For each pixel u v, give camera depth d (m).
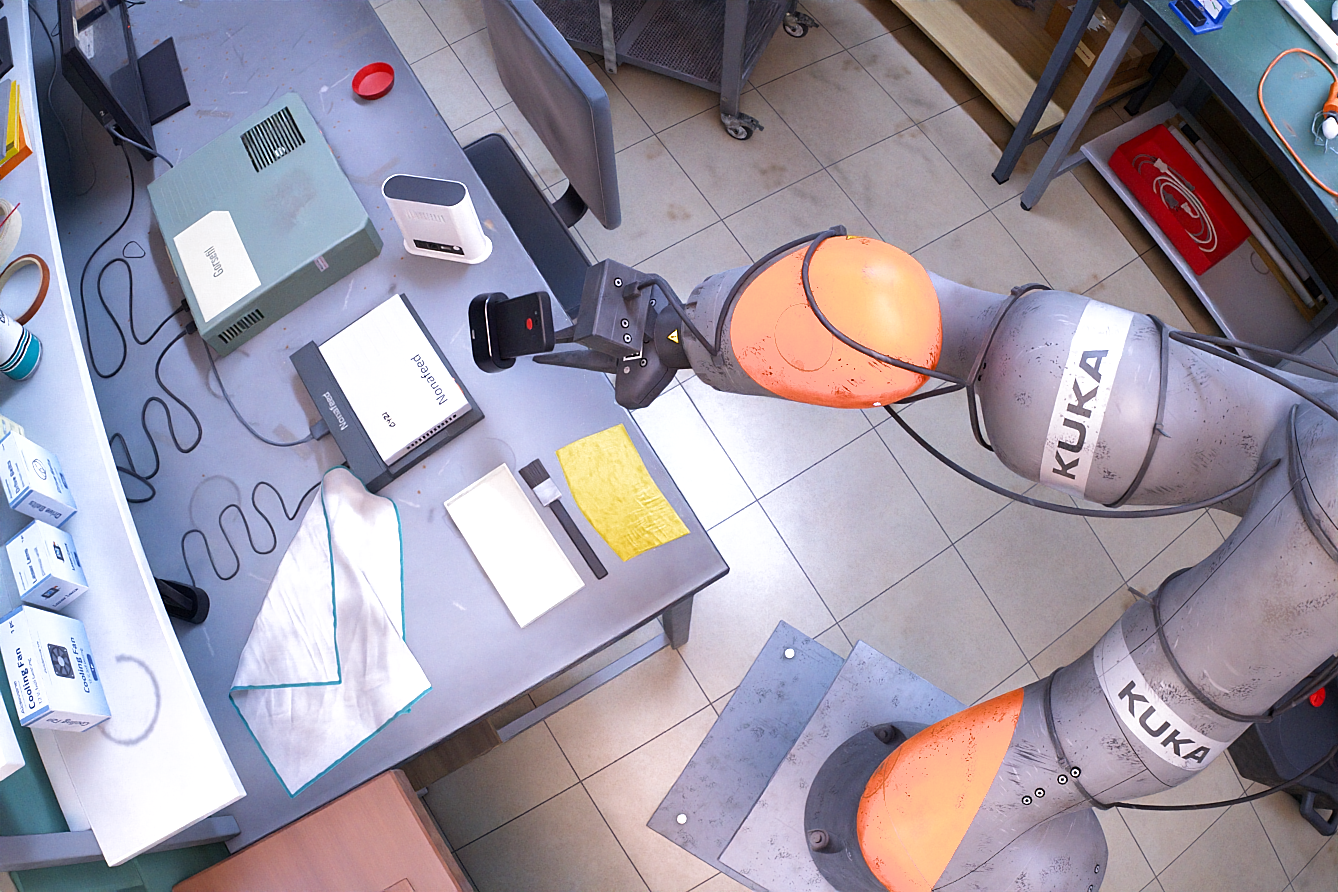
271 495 1.035
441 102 2.170
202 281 1.039
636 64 2.031
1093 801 0.571
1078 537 1.823
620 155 2.107
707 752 1.695
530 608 0.993
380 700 0.957
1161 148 1.939
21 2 0.951
